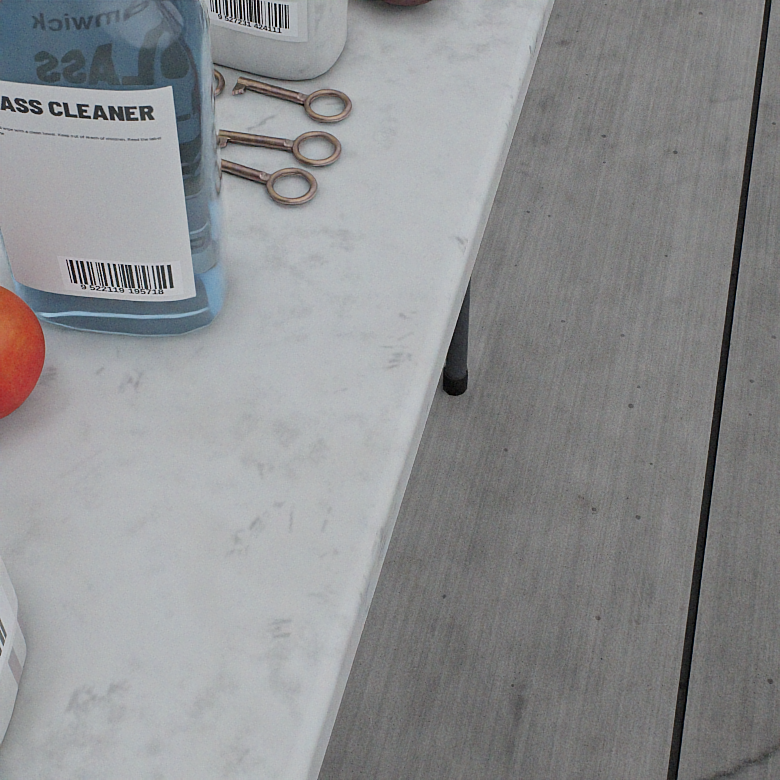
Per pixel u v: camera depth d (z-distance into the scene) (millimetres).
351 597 503
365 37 726
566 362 1550
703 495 1451
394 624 1320
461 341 1438
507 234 1683
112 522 519
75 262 538
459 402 1505
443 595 1343
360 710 1259
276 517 523
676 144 1810
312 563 511
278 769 457
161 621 492
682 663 1319
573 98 1864
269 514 524
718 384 1554
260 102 686
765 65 1932
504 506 1416
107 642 485
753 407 1518
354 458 543
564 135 1812
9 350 511
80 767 455
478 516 1406
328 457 543
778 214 1729
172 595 499
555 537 1394
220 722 467
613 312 1604
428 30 732
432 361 583
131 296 553
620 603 1346
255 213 633
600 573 1368
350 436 551
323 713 475
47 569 504
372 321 592
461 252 624
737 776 1233
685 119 1845
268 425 552
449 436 1473
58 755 457
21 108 475
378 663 1292
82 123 478
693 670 1301
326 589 504
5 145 491
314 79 701
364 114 684
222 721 468
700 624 1335
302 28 667
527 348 1561
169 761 457
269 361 575
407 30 732
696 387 1534
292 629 492
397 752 1234
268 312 593
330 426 553
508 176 1754
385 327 590
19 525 516
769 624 1338
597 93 1874
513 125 718
